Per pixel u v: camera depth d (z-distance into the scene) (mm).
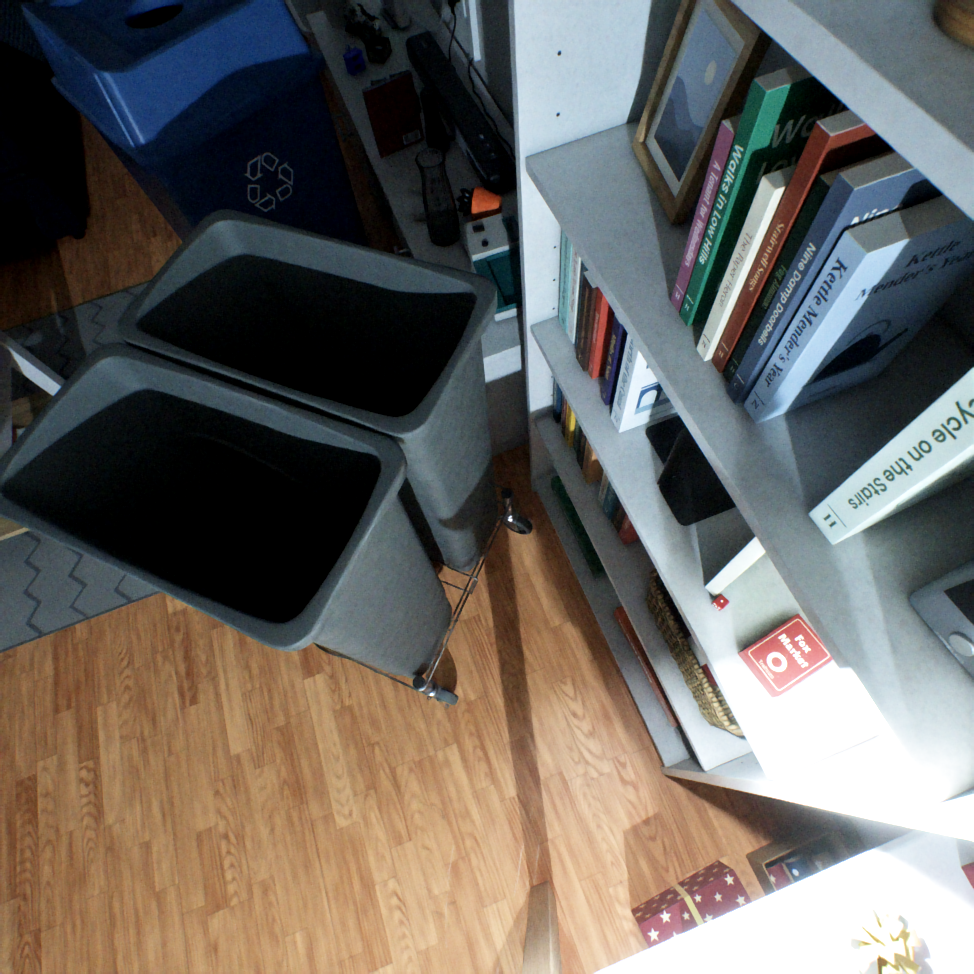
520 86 620
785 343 439
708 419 524
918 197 351
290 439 806
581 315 833
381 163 1536
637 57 638
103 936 1257
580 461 1167
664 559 782
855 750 648
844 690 695
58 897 1296
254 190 1456
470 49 1632
